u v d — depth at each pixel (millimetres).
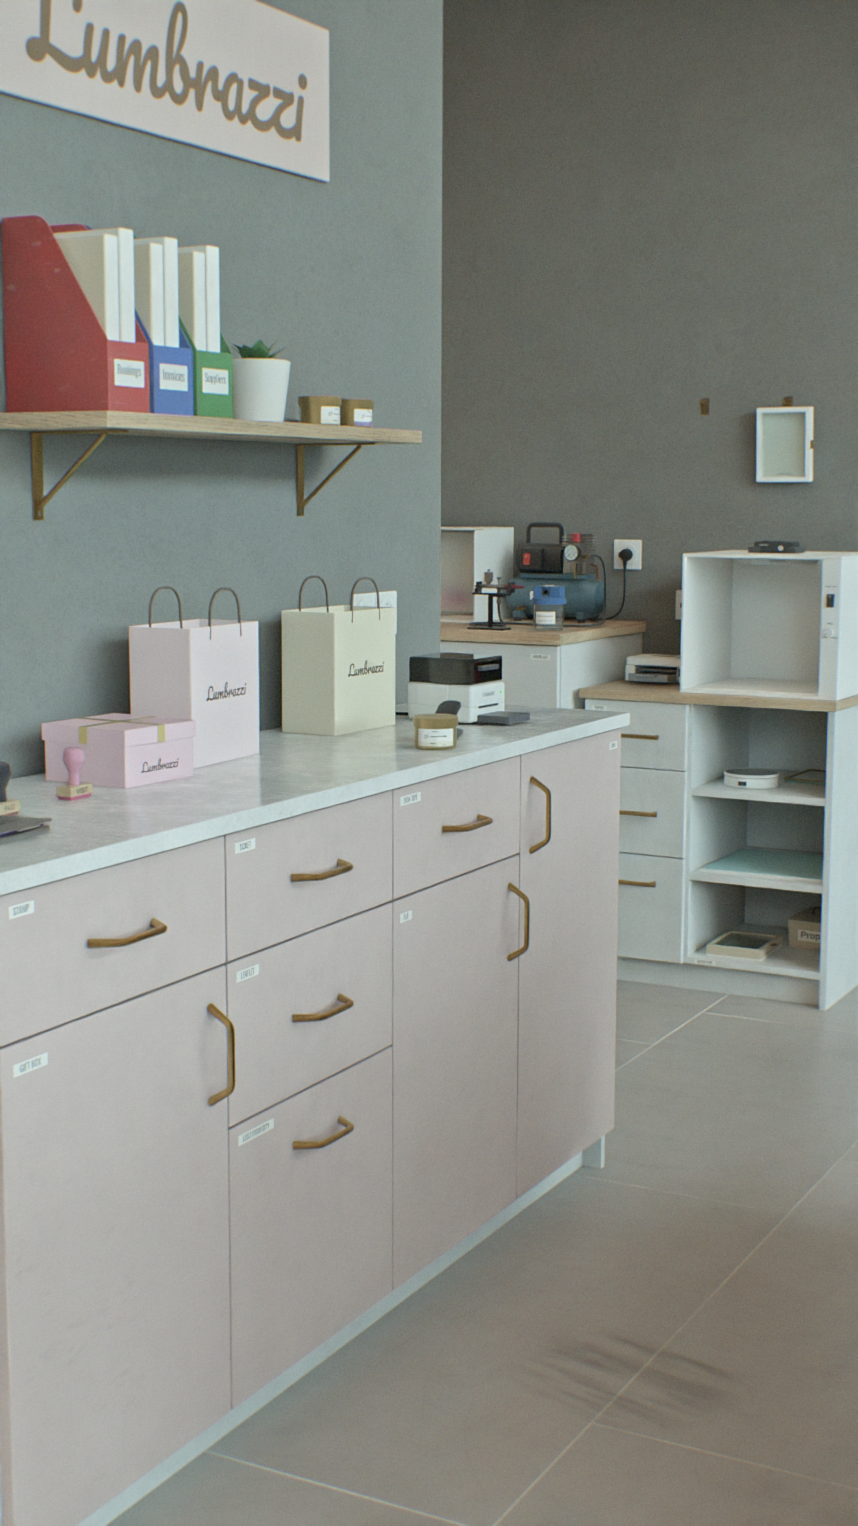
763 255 5228
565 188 5477
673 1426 2708
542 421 5598
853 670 4909
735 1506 2494
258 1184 2599
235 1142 2541
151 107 2939
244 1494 2520
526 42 5480
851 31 5045
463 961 3105
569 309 5516
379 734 3282
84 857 2197
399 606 3761
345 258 3493
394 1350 2946
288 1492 2526
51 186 2764
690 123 5281
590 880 3550
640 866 5076
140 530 3006
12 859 2148
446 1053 3073
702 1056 4499
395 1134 2938
